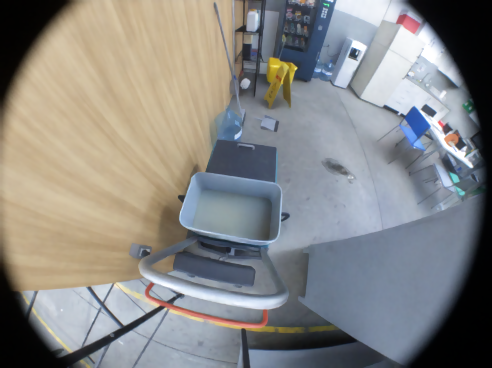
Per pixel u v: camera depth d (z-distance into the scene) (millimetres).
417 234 252
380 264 365
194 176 597
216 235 536
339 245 653
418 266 219
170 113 657
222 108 1651
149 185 604
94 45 192
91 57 202
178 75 623
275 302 222
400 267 279
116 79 306
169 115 653
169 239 854
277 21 1857
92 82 236
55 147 191
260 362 558
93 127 284
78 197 270
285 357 566
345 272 544
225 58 1305
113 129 356
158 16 333
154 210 666
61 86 163
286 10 1331
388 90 1851
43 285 144
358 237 528
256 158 859
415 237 257
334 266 643
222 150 886
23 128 111
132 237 511
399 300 236
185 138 886
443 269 144
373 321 288
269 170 822
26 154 128
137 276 534
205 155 1360
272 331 811
